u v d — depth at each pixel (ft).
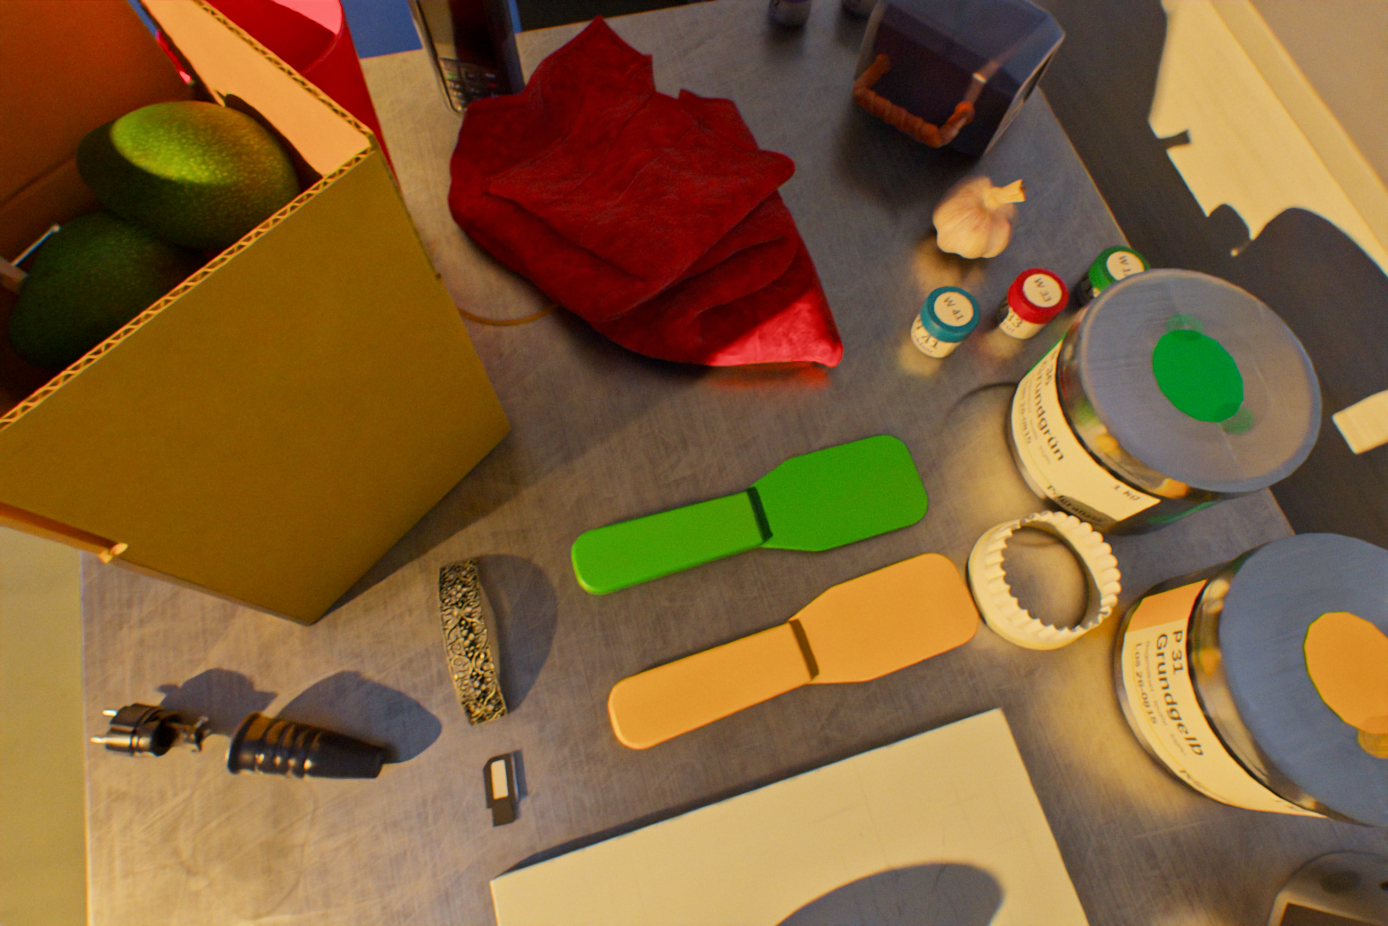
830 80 1.900
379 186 0.822
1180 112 2.050
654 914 1.209
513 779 1.292
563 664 1.371
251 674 1.333
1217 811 1.352
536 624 1.393
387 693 1.336
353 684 1.338
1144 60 2.119
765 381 1.595
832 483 1.496
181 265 1.074
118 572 1.380
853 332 1.650
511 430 1.522
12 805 3.814
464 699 1.303
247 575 1.104
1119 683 1.409
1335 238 1.742
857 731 1.362
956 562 1.483
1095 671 1.425
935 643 1.399
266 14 1.284
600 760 1.319
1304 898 1.261
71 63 0.975
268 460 0.977
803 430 1.561
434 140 1.761
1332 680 1.147
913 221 1.763
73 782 3.865
